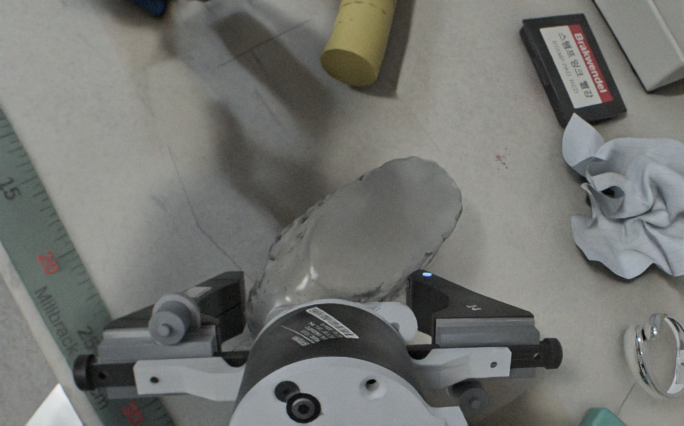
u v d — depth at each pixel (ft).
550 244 1.312
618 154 1.266
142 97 0.924
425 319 0.863
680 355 1.459
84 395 0.871
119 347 0.537
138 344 0.545
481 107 1.249
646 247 1.406
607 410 1.278
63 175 0.859
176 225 0.955
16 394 2.548
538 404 1.278
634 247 1.412
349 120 1.111
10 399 2.532
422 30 1.190
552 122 1.332
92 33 0.878
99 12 0.883
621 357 1.387
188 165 0.966
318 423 0.424
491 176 1.252
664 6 1.246
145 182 0.929
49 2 0.845
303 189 1.066
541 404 1.281
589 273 1.357
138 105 0.921
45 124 0.843
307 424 0.421
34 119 0.835
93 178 0.884
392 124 1.153
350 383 0.420
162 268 0.942
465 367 0.662
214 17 0.984
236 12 1.005
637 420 1.400
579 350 1.333
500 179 1.262
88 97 0.878
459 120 1.223
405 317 0.602
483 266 1.233
